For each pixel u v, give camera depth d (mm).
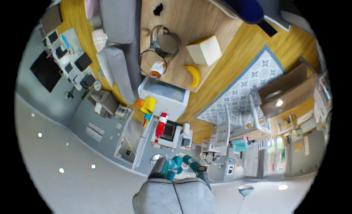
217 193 1834
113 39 291
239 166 4224
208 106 2064
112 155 2625
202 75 481
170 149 3279
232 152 3408
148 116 833
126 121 3380
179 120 3252
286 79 562
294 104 515
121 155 4481
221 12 178
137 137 4467
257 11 67
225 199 1321
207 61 310
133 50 446
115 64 376
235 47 804
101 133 2835
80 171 823
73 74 1949
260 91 1004
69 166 660
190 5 190
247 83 1168
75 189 348
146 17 258
